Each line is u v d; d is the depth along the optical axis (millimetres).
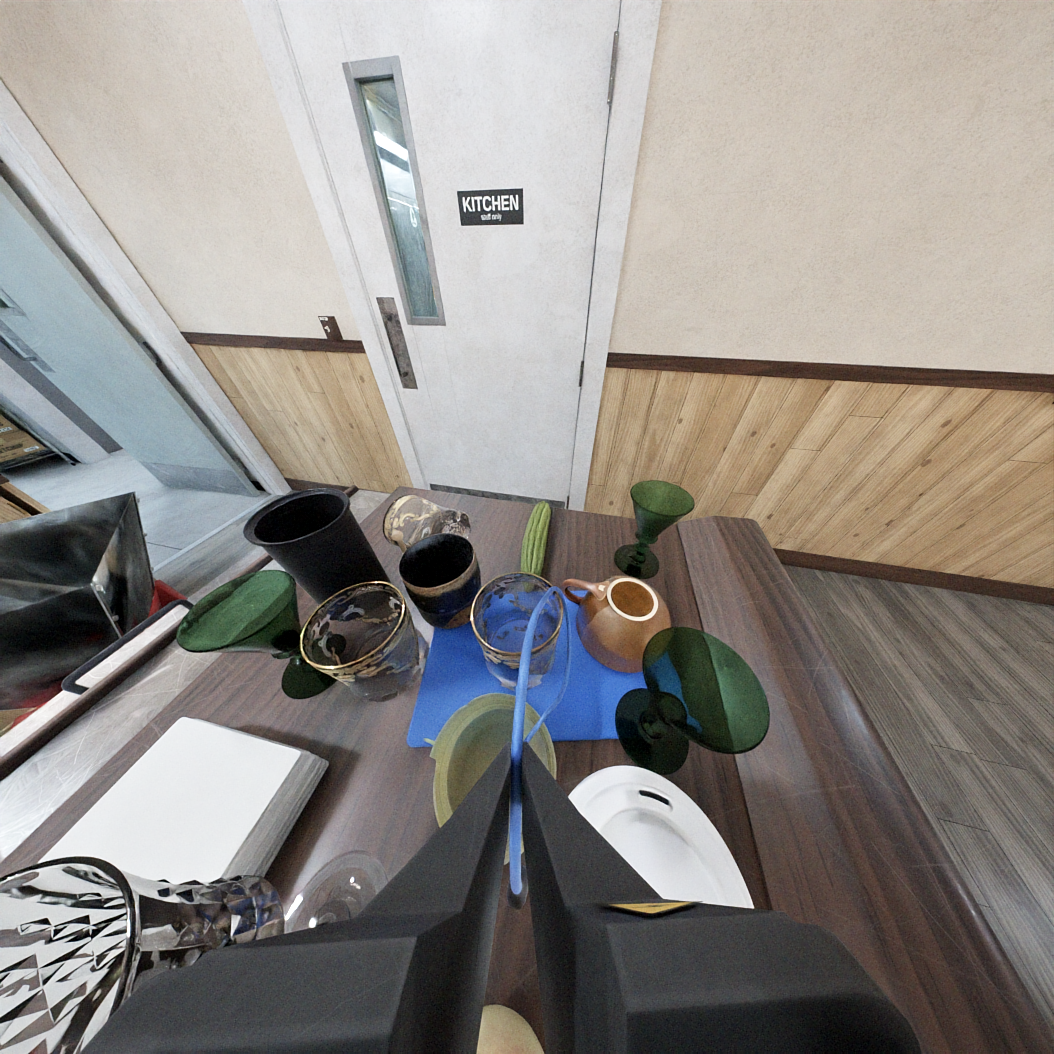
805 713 254
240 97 1000
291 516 307
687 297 1092
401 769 246
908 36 694
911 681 1291
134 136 1131
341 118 982
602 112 861
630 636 279
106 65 1018
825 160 832
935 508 1407
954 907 174
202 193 1205
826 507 1523
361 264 1252
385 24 842
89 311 1500
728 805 230
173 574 1727
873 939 169
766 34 730
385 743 260
